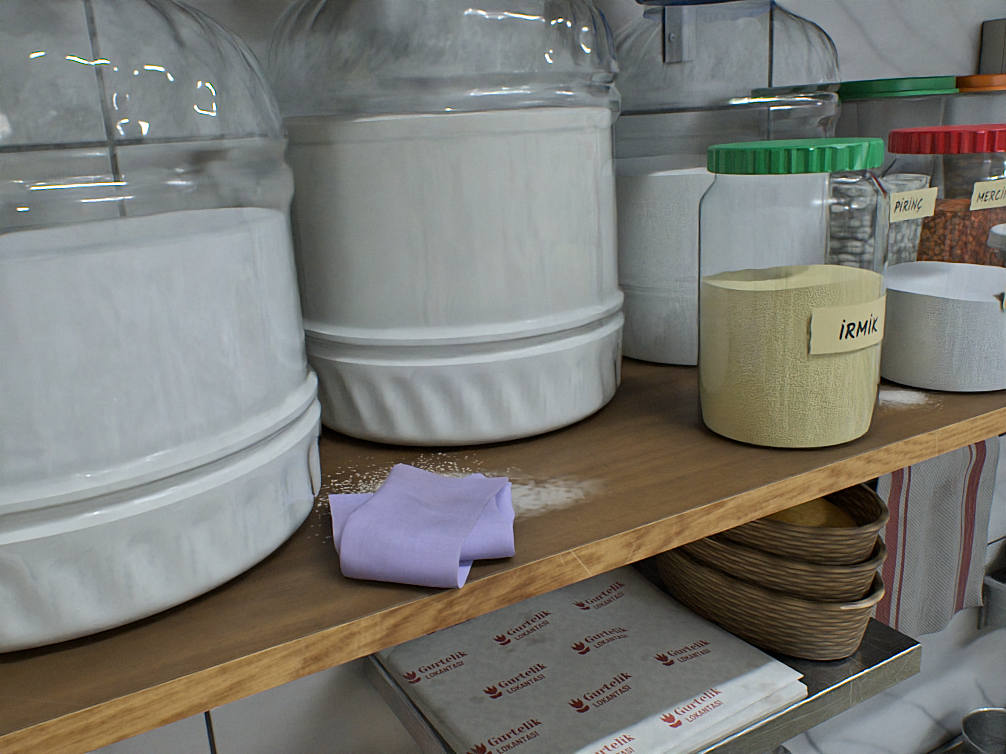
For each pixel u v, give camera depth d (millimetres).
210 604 374
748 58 852
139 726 321
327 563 403
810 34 883
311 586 384
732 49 840
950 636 1247
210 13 611
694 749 623
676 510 436
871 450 499
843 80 919
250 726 739
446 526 385
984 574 1135
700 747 627
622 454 512
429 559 368
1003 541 1263
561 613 780
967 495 1090
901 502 1024
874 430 526
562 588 831
